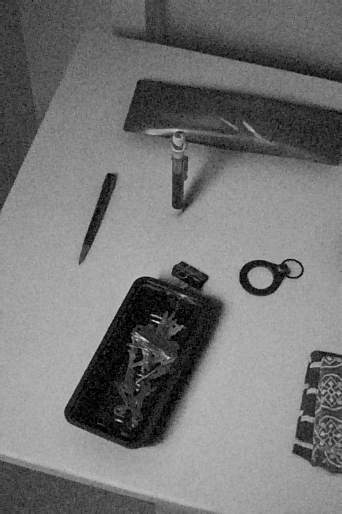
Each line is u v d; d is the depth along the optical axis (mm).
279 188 1341
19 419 1159
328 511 1101
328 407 1144
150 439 1148
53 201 1328
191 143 1381
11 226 1306
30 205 1324
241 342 1216
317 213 1319
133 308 1202
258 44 1767
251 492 1113
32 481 1946
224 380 1189
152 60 1466
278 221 1312
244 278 1259
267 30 1732
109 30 1841
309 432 1141
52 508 1917
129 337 1206
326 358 1181
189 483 1119
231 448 1142
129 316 1199
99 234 1300
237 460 1134
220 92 1378
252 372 1194
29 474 1954
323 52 1738
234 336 1220
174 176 1235
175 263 1276
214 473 1125
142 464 1131
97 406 1165
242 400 1175
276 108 1358
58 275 1266
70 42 1898
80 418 1132
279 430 1154
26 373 1192
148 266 1274
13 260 1277
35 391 1179
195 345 1214
